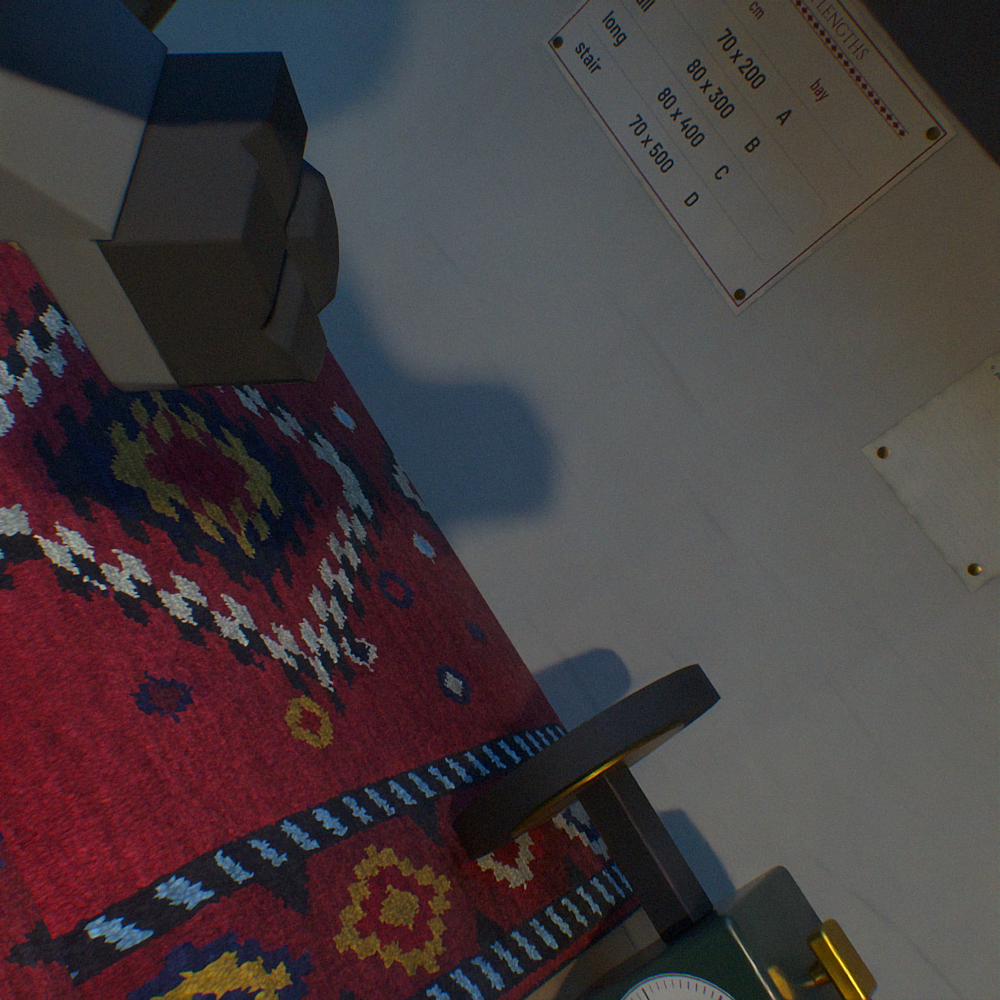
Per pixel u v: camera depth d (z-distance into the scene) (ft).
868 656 3.210
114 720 1.943
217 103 0.290
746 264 3.359
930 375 3.148
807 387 3.285
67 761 1.908
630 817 2.178
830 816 3.253
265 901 1.914
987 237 3.095
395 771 2.287
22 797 1.877
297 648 2.290
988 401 3.086
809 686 3.277
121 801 1.897
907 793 3.168
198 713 2.037
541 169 3.643
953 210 3.131
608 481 3.538
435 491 3.799
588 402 3.569
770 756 3.323
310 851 2.020
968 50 3.124
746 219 3.361
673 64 3.460
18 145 0.256
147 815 1.895
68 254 0.273
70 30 0.277
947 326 3.132
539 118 3.648
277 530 2.479
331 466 2.802
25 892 1.824
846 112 3.248
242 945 1.847
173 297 0.282
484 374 3.724
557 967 2.305
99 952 1.812
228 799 1.977
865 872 3.214
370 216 3.913
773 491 3.323
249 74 0.295
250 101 0.289
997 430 3.076
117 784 1.906
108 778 1.907
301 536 2.531
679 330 3.446
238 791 1.998
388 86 3.884
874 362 3.209
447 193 3.787
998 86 3.092
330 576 2.520
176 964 1.822
